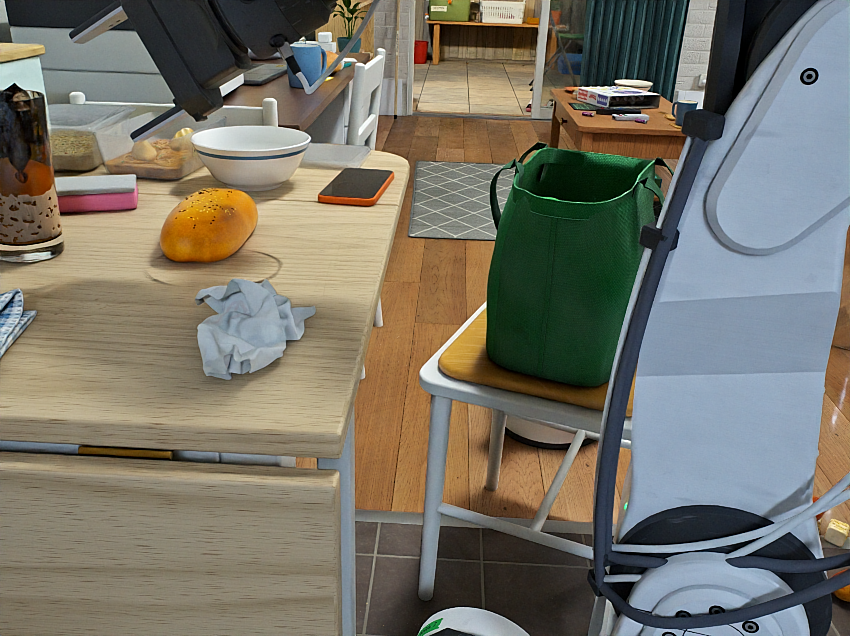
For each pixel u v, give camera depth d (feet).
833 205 1.234
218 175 3.103
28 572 1.675
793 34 1.188
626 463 5.682
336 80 6.280
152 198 3.028
